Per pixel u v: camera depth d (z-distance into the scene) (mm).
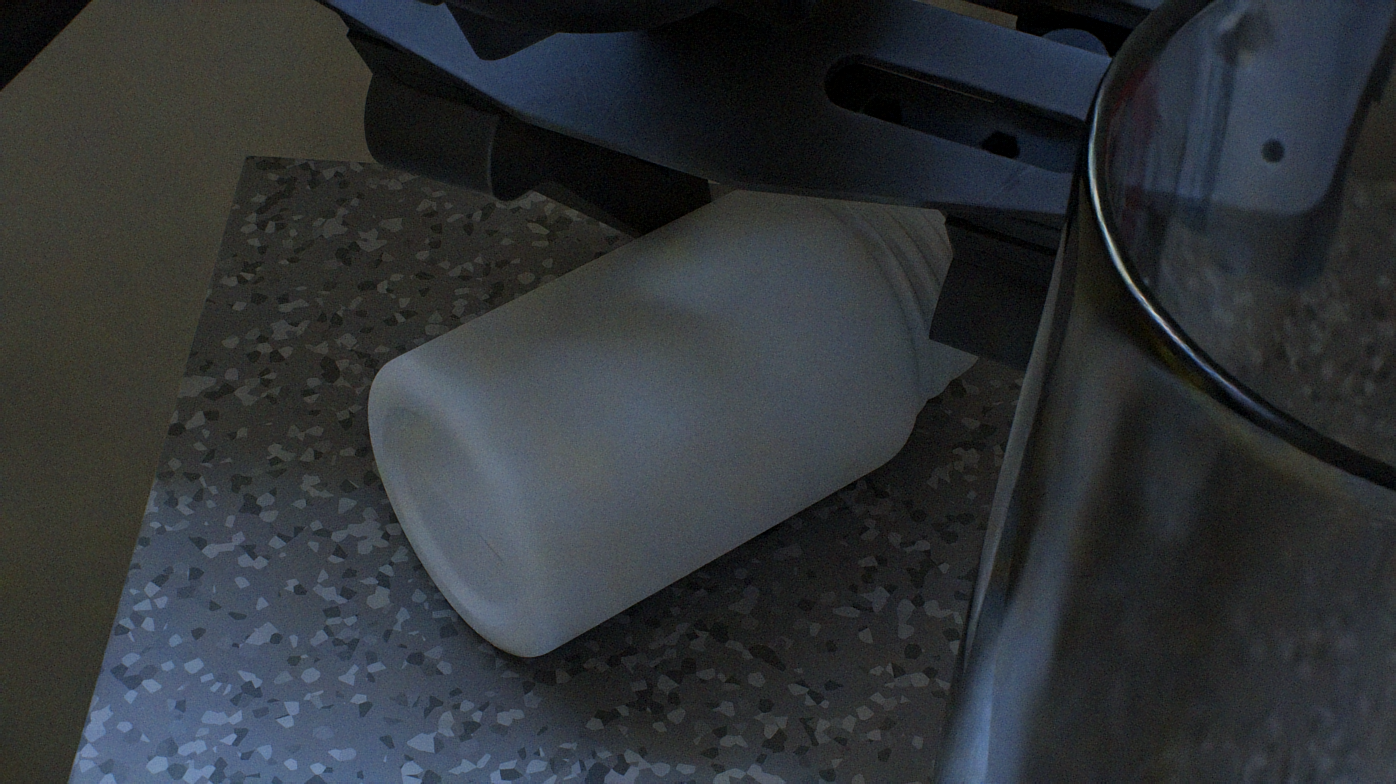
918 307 406
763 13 315
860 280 398
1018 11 333
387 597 414
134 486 611
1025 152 323
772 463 393
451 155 367
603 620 394
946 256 410
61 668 662
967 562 420
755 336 390
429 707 399
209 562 418
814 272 397
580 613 385
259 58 518
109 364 583
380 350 449
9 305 572
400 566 418
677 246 399
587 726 397
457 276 461
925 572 418
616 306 389
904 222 412
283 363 447
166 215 550
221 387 443
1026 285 343
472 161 366
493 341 385
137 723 397
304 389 443
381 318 454
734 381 388
